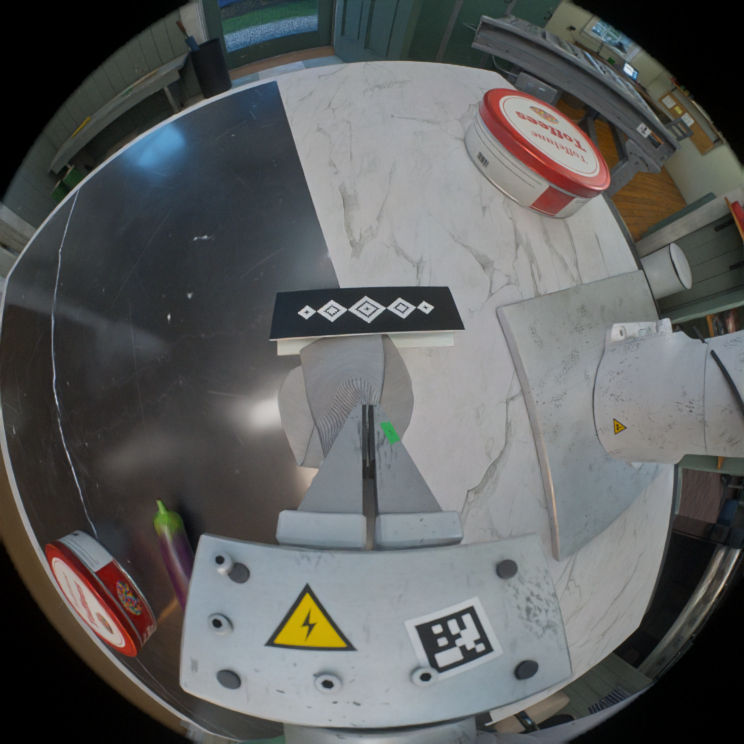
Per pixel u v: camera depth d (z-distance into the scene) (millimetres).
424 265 266
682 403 149
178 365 233
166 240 239
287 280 251
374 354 210
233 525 227
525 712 419
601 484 256
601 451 258
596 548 266
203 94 932
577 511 250
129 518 209
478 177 285
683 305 986
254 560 61
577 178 215
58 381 206
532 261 282
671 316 973
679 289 862
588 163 223
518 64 516
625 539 274
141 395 225
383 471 105
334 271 256
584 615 258
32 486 171
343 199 264
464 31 740
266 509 232
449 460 254
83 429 209
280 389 241
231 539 65
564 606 255
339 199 263
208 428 232
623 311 278
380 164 272
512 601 54
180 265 240
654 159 520
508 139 214
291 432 239
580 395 259
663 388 174
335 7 667
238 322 243
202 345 237
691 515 1160
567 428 254
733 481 1407
